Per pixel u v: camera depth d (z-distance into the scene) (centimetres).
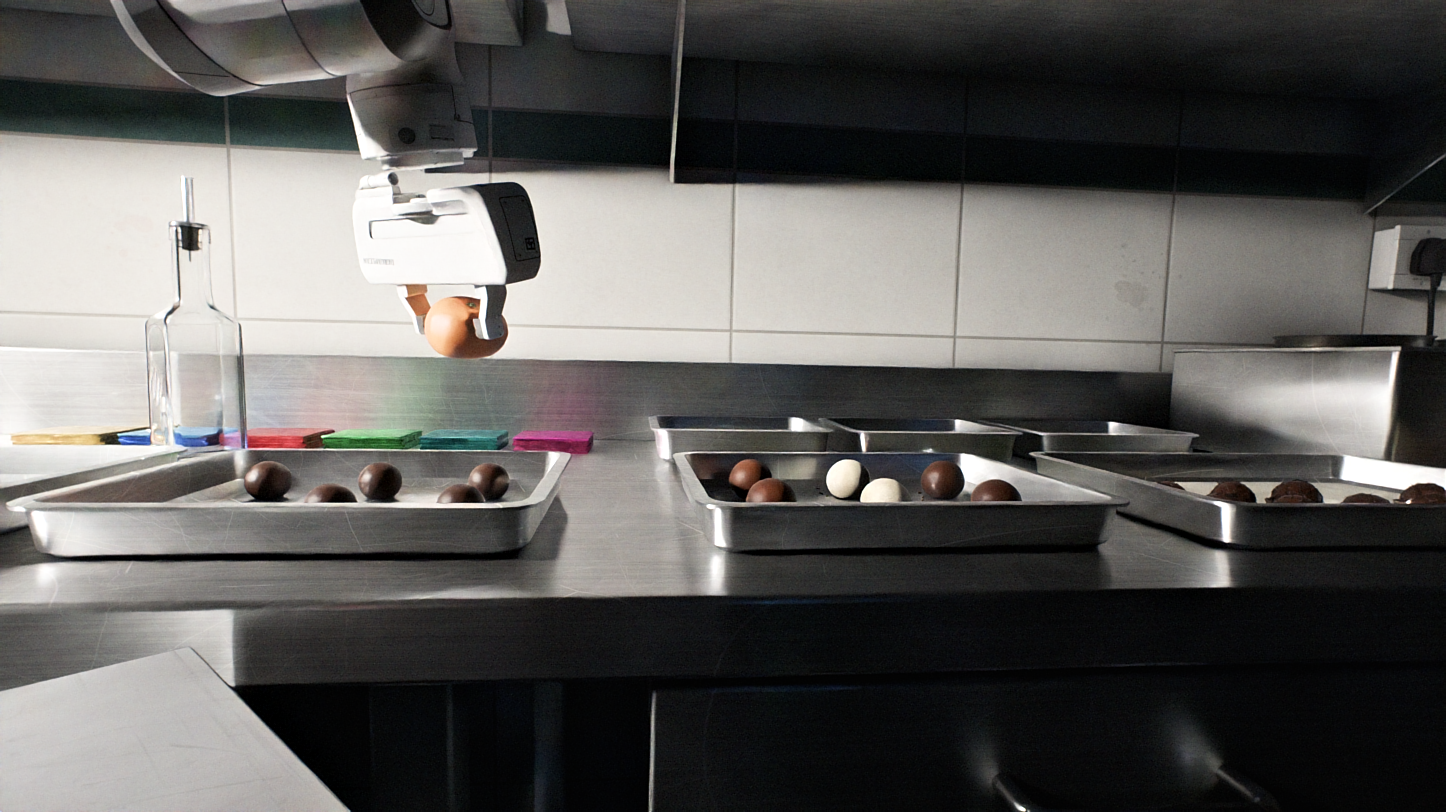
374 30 45.0
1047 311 98.4
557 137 89.8
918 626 34.6
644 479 64.3
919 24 79.7
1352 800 38.2
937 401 95.8
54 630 30.7
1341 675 37.5
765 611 33.7
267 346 88.7
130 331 87.0
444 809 34.7
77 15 83.3
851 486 54.3
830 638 34.2
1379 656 37.3
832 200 94.0
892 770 35.4
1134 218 98.4
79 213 85.3
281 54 45.8
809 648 34.1
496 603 32.5
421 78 53.7
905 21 79.1
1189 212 99.1
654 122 90.8
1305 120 99.5
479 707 95.8
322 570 36.0
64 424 85.3
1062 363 99.4
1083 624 35.5
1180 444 79.2
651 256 92.4
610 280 92.2
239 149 86.3
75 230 85.4
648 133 90.9
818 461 61.1
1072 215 97.5
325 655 31.9
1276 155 99.6
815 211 93.9
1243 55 86.1
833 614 34.1
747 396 93.1
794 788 35.0
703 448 73.9
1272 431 78.4
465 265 57.3
